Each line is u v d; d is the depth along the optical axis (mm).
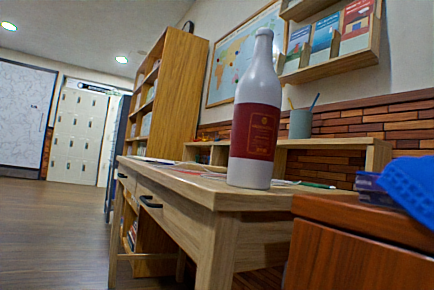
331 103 723
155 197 578
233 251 324
